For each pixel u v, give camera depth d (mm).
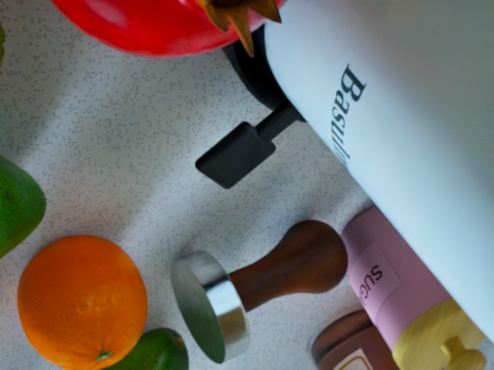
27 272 438
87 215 452
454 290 310
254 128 397
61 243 441
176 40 282
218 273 474
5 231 362
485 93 285
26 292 433
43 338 427
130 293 434
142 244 485
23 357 513
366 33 318
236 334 473
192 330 512
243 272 498
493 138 281
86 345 425
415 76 302
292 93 371
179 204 475
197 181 468
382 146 317
